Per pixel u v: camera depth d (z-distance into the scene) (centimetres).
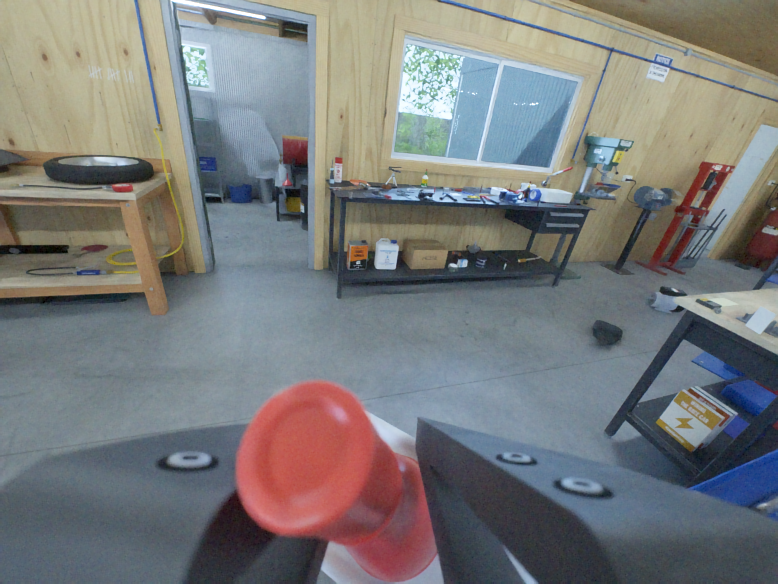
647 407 164.7
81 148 217.4
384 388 185.0
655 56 313.6
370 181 290.7
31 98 197.5
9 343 180.9
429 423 8.2
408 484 8.2
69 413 146.7
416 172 299.6
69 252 232.6
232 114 467.5
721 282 427.2
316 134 256.5
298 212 450.8
